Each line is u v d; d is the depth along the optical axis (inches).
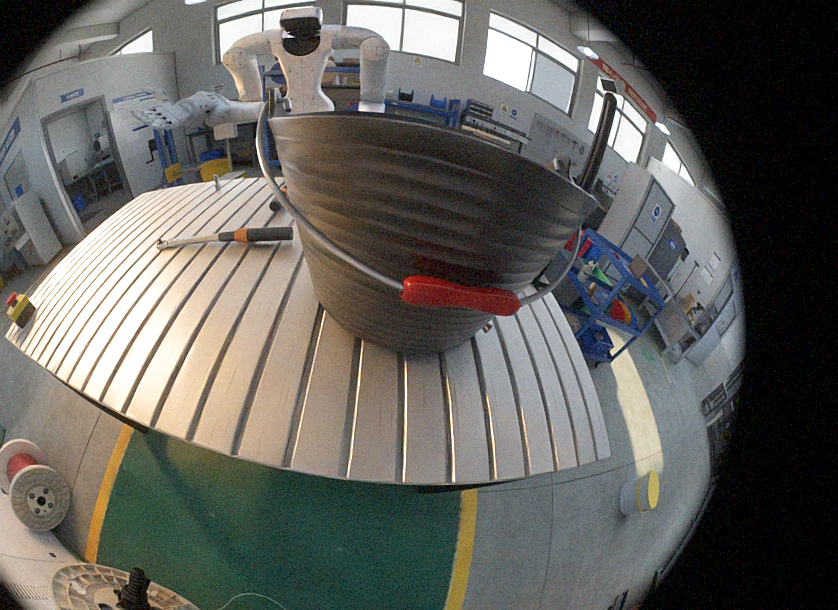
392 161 3.98
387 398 9.52
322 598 21.20
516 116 85.34
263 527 28.04
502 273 5.61
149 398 8.92
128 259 15.82
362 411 9.17
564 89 51.14
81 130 97.64
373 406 9.31
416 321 8.22
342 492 32.07
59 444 28.91
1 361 36.86
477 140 2.85
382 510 30.24
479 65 66.95
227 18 55.66
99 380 9.12
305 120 4.12
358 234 6.14
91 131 109.18
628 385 40.58
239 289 13.26
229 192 23.68
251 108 23.61
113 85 50.53
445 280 5.90
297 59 17.19
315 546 26.69
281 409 9.12
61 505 19.79
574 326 45.97
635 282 22.05
